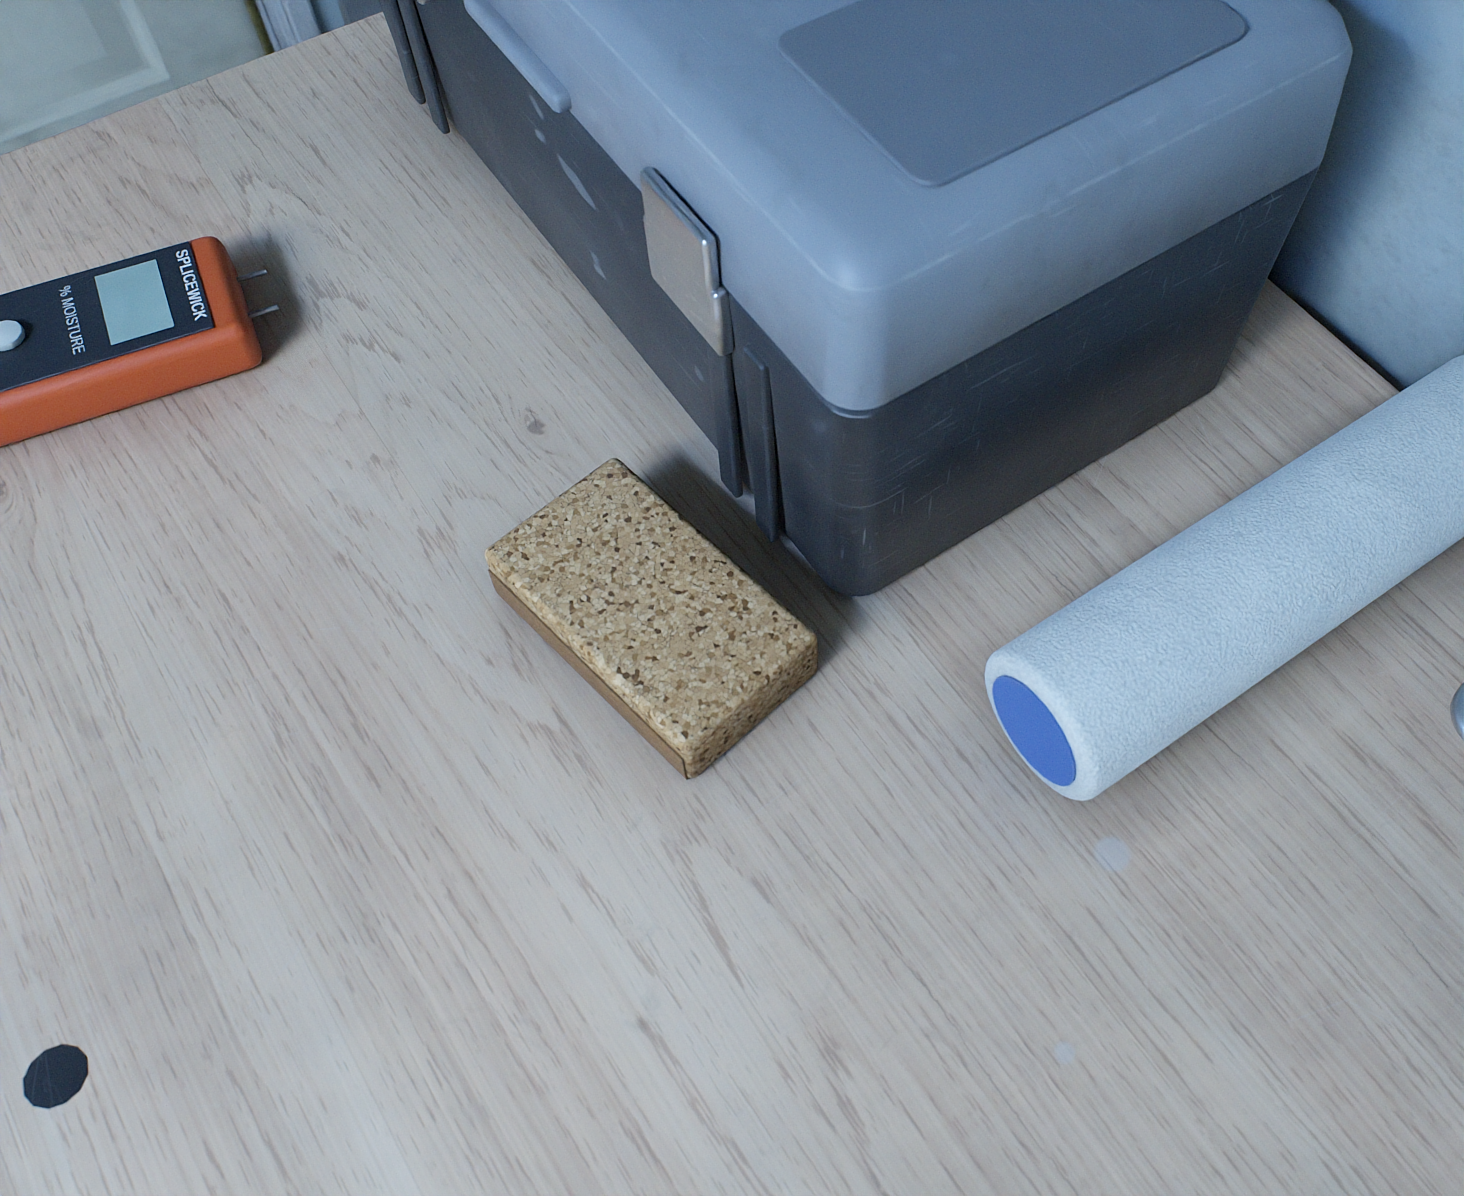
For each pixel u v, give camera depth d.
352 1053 0.439
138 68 1.627
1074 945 0.463
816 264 0.393
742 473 0.552
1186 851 0.482
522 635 0.522
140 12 1.574
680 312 0.508
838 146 0.409
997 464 0.511
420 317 0.606
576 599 0.497
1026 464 0.527
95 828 0.477
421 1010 0.447
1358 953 0.464
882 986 0.454
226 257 0.593
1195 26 0.440
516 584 0.502
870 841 0.481
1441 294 0.573
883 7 0.441
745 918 0.465
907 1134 0.430
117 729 0.497
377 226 0.635
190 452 0.564
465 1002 0.448
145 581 0.531
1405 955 0.464
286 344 0.596
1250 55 0.436
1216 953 0.463
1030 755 0.485
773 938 0.462
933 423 0.455
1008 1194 0.421
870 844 0.480
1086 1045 0.446
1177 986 0.456
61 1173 0.418
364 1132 0.426
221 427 0.571
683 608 0.496
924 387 0.434
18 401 0.547
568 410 0.580
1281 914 0.470
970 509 0.527
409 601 0.529
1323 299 0.631
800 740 0.501
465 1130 0.427
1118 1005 0.453
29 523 0.544
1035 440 0.516
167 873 0.469
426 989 0.450
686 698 0.477
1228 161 0.450
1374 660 0.525
